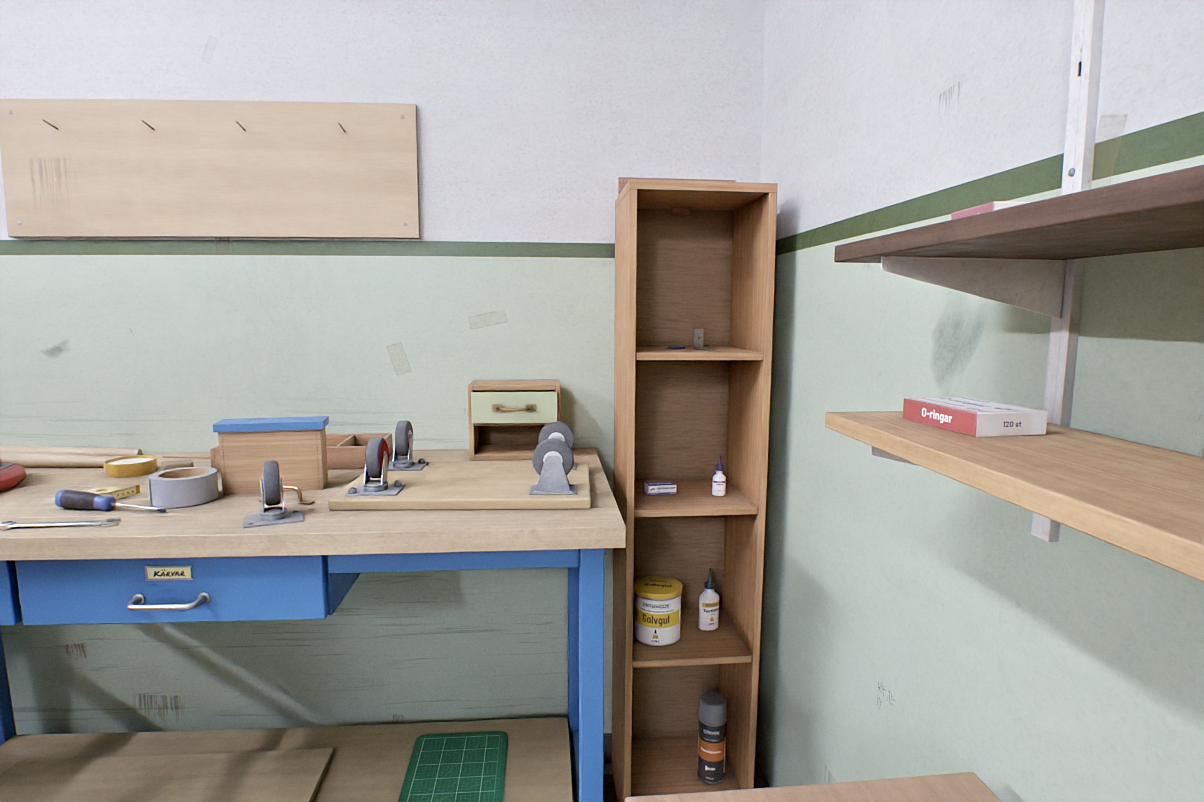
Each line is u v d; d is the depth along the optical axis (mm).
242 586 1068
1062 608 692
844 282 1201
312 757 1544
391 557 1091
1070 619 681
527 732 1680
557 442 1191
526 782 1497
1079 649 669
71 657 1663
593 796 1175
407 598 1722
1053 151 699
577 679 1709
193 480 1162
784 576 1515
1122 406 618
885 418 713
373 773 1520
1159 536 342
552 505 1161
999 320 789
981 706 824
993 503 803
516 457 1554
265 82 1527
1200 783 537
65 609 1047
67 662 1664
